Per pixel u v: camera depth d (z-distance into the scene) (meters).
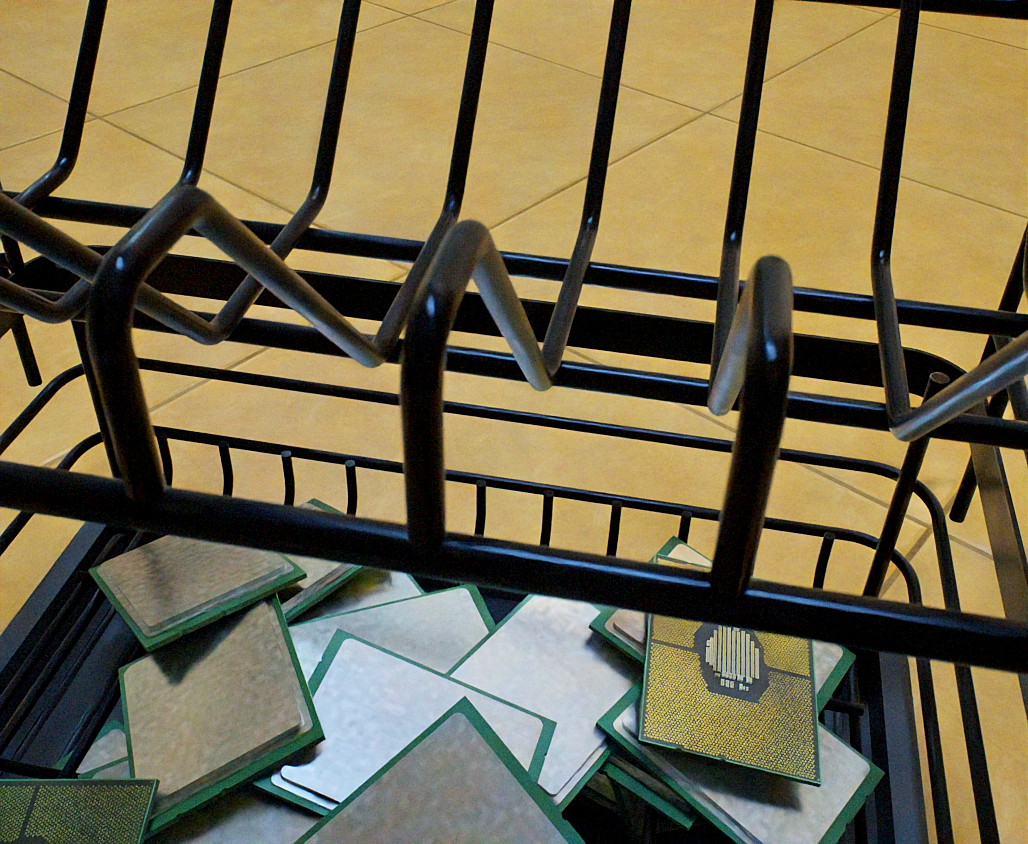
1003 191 0.772
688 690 0.342
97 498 0.112
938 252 0.699
